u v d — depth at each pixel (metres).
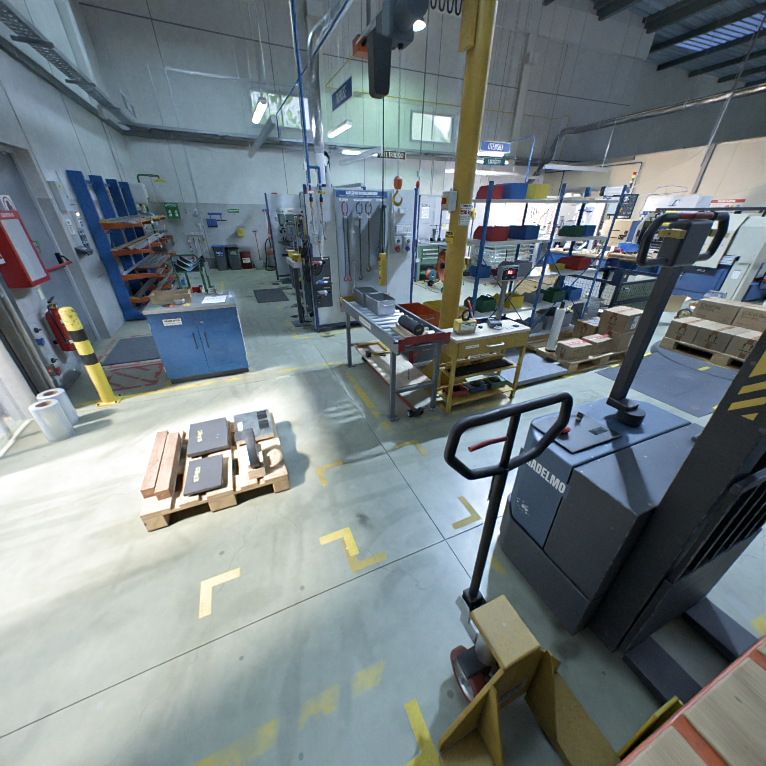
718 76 16.827
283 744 1.173
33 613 1.541
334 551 1.800
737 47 13.931
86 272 4.284
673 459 1.309
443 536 1.887
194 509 2.042
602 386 3.496
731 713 0.401
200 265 5.531
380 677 1.331
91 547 1.823
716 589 1.663
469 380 3.589
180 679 1.327
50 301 3.112
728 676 0.432
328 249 4.429
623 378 1.493
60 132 4.476
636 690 1.315
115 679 1.330
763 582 1.701
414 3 1.839
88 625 1.495
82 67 5.802
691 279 6.658
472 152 2.488
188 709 1.252
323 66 8.636
